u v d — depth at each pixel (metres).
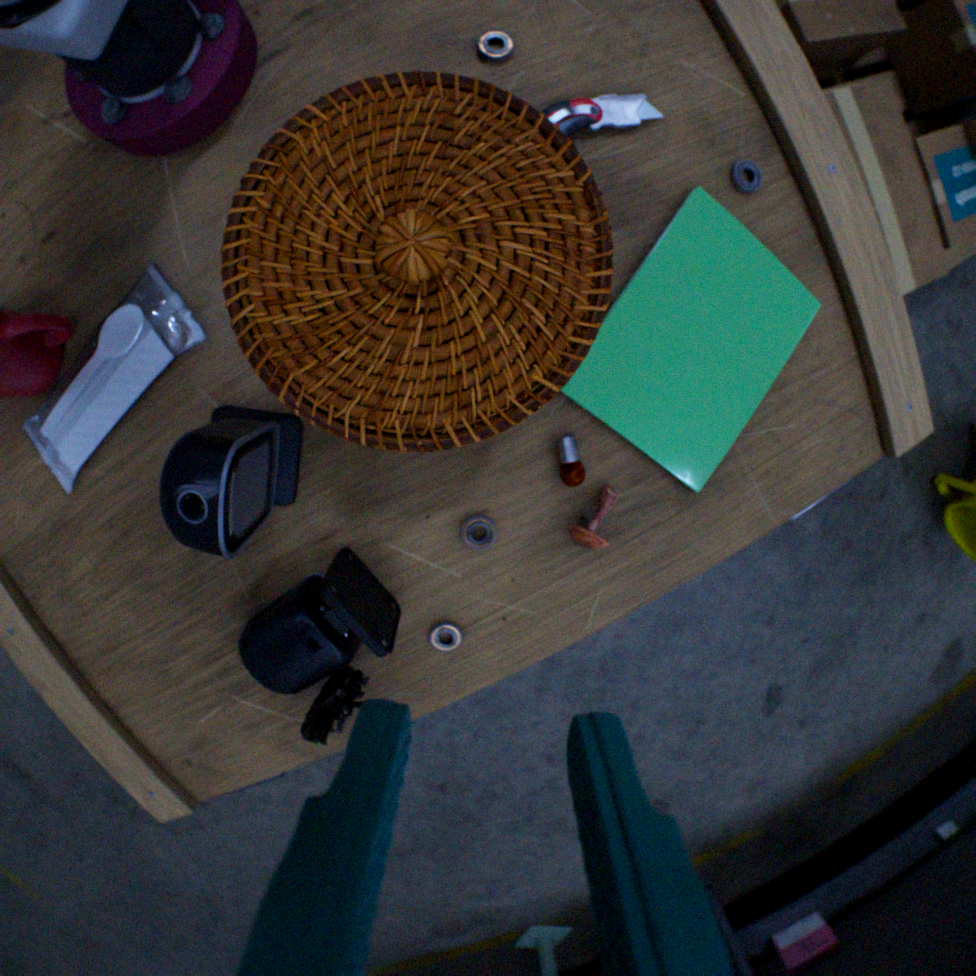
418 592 0.477
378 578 0.470
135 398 0.400
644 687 1.415
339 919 0.056
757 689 1.466
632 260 0.414
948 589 1.464
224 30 0.290
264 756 0.517
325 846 0.068
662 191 0.399
